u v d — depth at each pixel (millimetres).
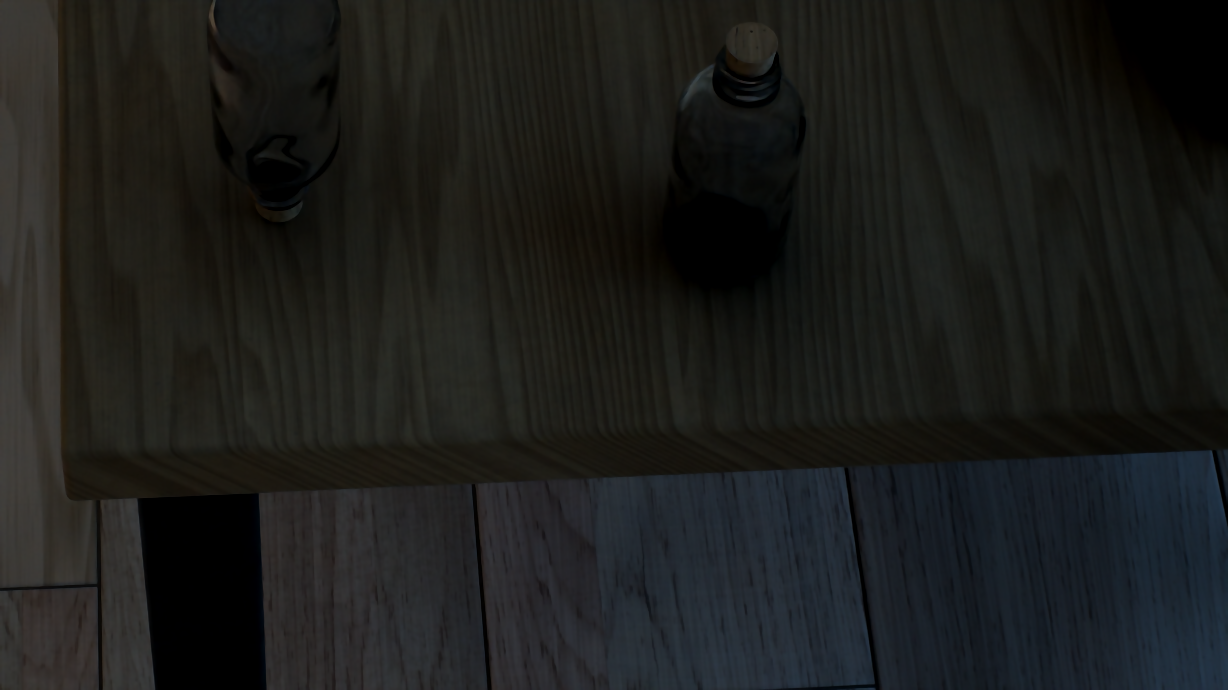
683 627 1924
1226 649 1913
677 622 1925
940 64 1196
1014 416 1121
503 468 1131
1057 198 1165
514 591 1937
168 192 1170
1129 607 1928
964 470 1976
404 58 1199
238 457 1119
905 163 1174
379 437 1118
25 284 2049
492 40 1203
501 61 1198
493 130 1182
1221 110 1175
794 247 1156
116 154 1178
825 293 1146
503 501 1968
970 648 1915
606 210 1164
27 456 1986
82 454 1116
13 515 1965
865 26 1205
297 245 1158
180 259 1155
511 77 1194
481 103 1188
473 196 1168
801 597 1933
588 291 1147
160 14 1210
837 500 1966
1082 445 1136
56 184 2087
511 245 1157
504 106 1188
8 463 1983
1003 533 1954
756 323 1140
